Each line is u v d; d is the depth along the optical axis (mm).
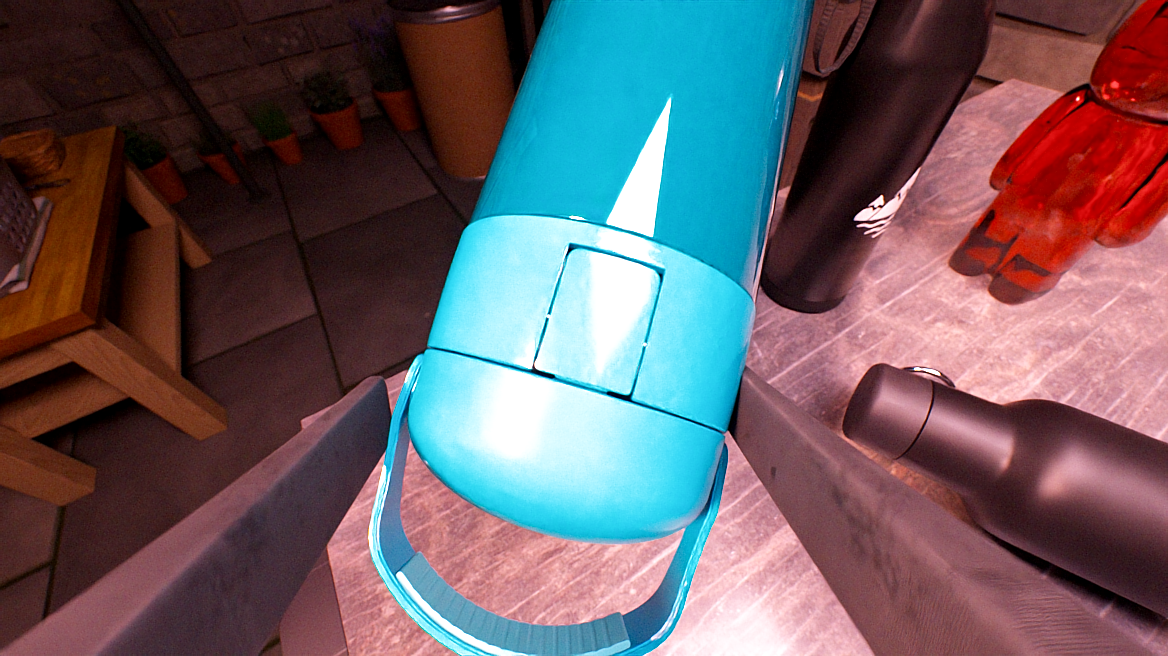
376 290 1562
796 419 72
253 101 2011
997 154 478
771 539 244
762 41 90
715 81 84
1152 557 182
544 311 73
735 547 243
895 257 383
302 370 1349
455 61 1623
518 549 248
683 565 94
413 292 1546
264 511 56
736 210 84
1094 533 189
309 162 2185
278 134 2087
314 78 2051
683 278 76
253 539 54
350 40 2188
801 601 225
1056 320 331
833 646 213
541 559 244
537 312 73
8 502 1126
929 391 230
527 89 97
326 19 2096
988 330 328
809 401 298
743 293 85
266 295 1575
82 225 1043
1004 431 213
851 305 351
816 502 64
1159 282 349
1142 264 363
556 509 70
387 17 2019
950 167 467
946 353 317
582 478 68
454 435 73
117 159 1300
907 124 232
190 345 1440
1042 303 342
